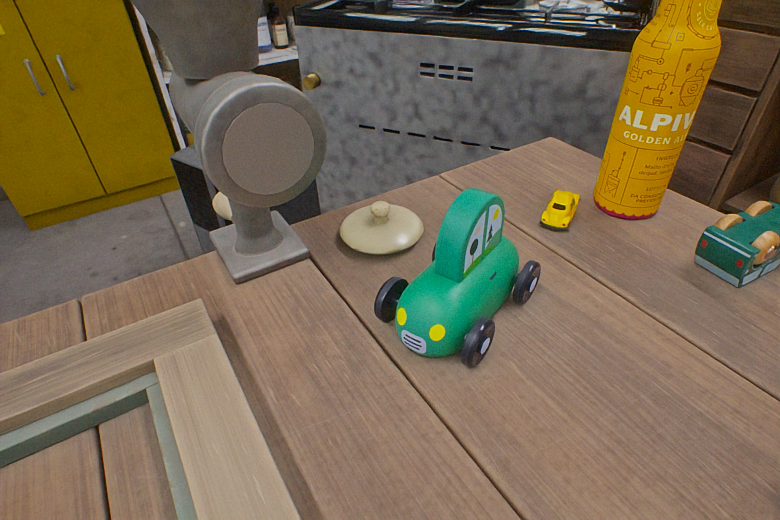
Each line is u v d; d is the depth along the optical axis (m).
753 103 1.405
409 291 0.271
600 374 0.263
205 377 0.241
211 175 0.224
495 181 0.440
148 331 0.268
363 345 0.285
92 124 1.731
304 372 0.270
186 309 0.282
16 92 1.564
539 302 0.310
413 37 0.632
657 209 0.383
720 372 0.261
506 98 0.626
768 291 0.311
